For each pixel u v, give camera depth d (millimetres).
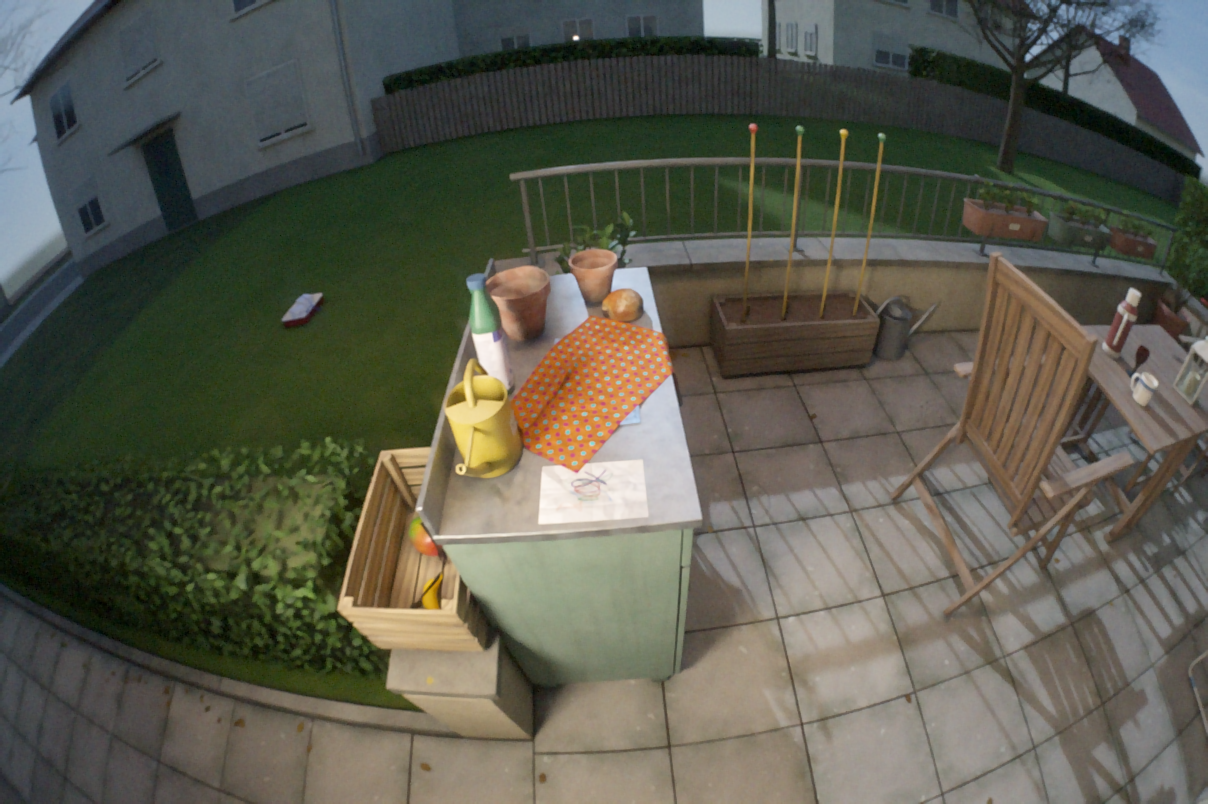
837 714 1262
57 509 1070
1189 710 738
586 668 1284
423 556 1218
